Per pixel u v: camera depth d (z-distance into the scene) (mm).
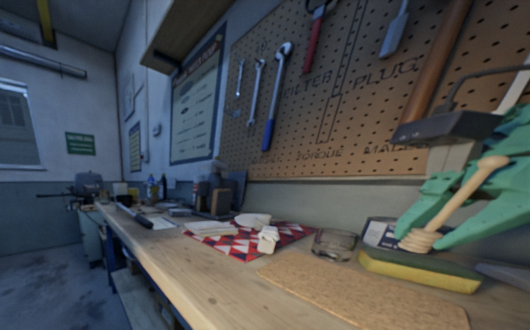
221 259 311
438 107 164
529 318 176
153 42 863
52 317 1155
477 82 292
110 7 1555
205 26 775
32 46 1735
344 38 419
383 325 166
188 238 426
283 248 361
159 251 348
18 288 1469
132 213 623
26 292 1416
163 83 1216
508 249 297
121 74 2001
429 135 157
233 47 682
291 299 206
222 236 433
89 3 1520
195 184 911
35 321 1122
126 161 2308
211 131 872
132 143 1973
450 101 159
